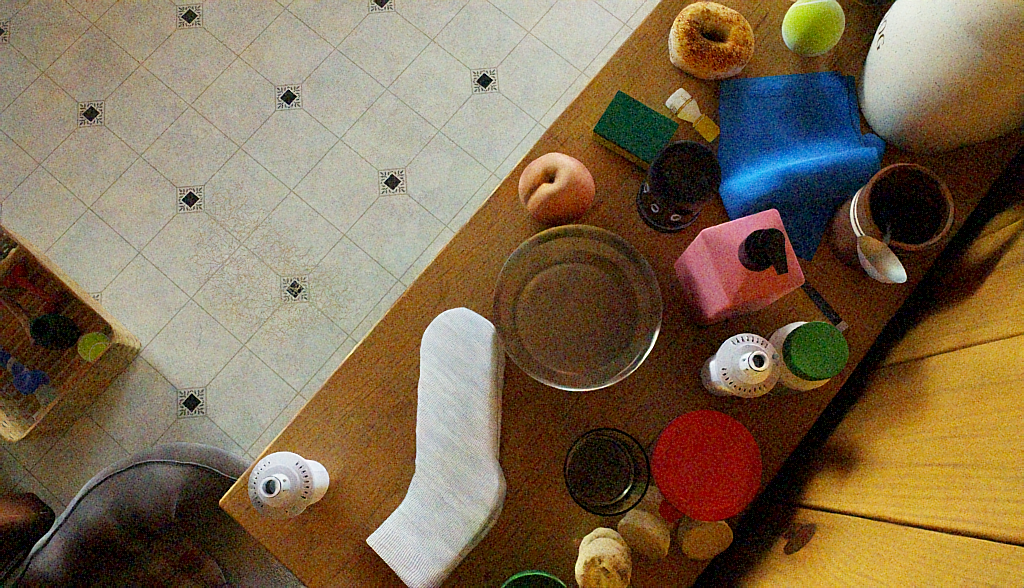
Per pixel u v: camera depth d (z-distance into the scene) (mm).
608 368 762
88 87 1803
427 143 1773
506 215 839
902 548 514
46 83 1806
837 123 854
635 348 766
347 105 1793
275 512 668
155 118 1787
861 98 847
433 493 766
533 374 738
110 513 1445
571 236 787
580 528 773
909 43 731
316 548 769
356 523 774
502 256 830
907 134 802
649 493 736
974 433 540
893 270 690
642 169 849
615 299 818
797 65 874
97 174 1760
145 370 1669
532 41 1824
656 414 795
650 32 883
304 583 764
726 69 850
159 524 1465
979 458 511
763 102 860
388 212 1740
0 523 1428
